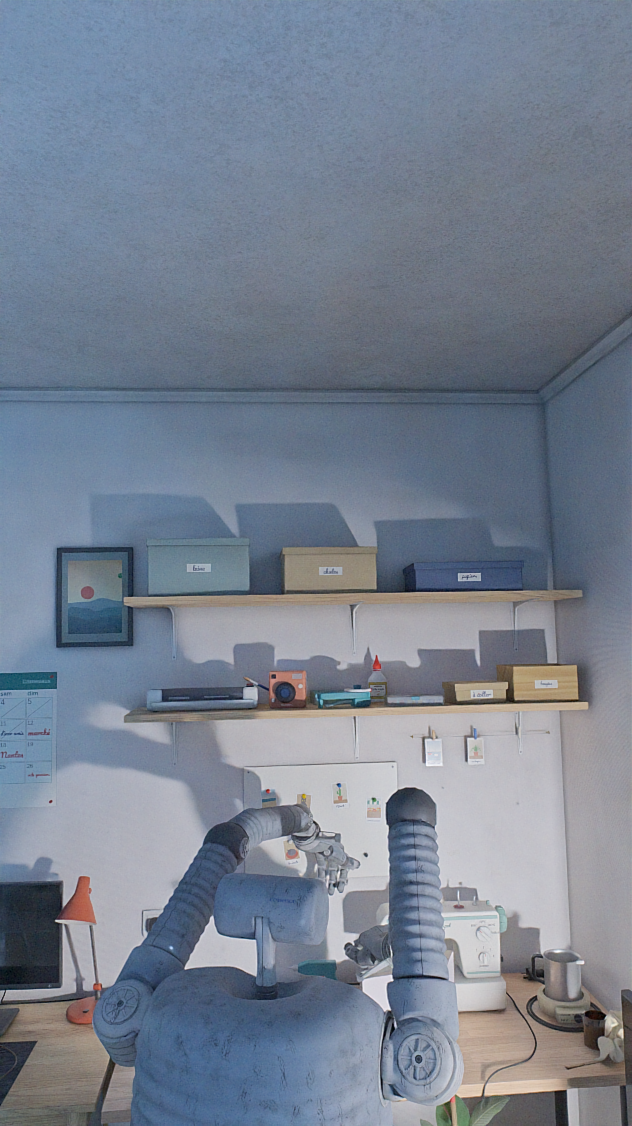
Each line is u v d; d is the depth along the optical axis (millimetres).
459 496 2735
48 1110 1900
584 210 1582
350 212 1571
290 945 2551
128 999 1540
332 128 1310
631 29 1108
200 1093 1273
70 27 1083
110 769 2553
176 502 2650
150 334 2176
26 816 2517
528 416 2783
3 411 2628
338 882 2470
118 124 1288
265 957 1468
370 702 2422
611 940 2331
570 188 1502
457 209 1568
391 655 2665
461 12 1071
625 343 2199
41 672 2558
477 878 2621
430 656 2676
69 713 2558
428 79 1199
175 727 2581
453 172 1442
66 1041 2204
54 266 1770
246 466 2681
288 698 2392
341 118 1285
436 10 1067
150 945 1645
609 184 1492
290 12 1065
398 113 1276
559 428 2664
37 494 2613
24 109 1247
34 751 2534
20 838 2510
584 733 2498
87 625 2574
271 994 1465
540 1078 1972
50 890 2340
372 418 2734
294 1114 1248
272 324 2124
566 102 1258
